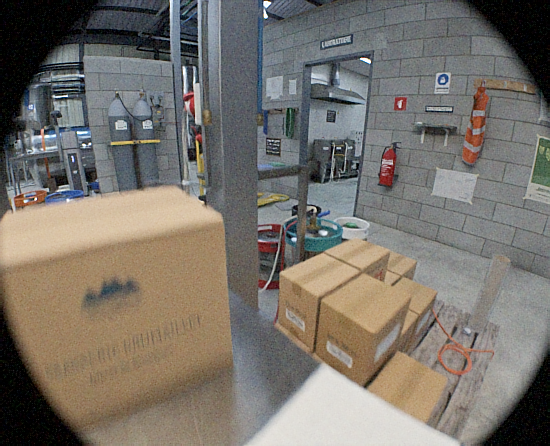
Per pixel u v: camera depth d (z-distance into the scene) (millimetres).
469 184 2499
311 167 6281
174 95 3270
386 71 2838
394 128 2951
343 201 4442
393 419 304
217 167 598
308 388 350
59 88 6154
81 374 245
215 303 328
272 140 4551
